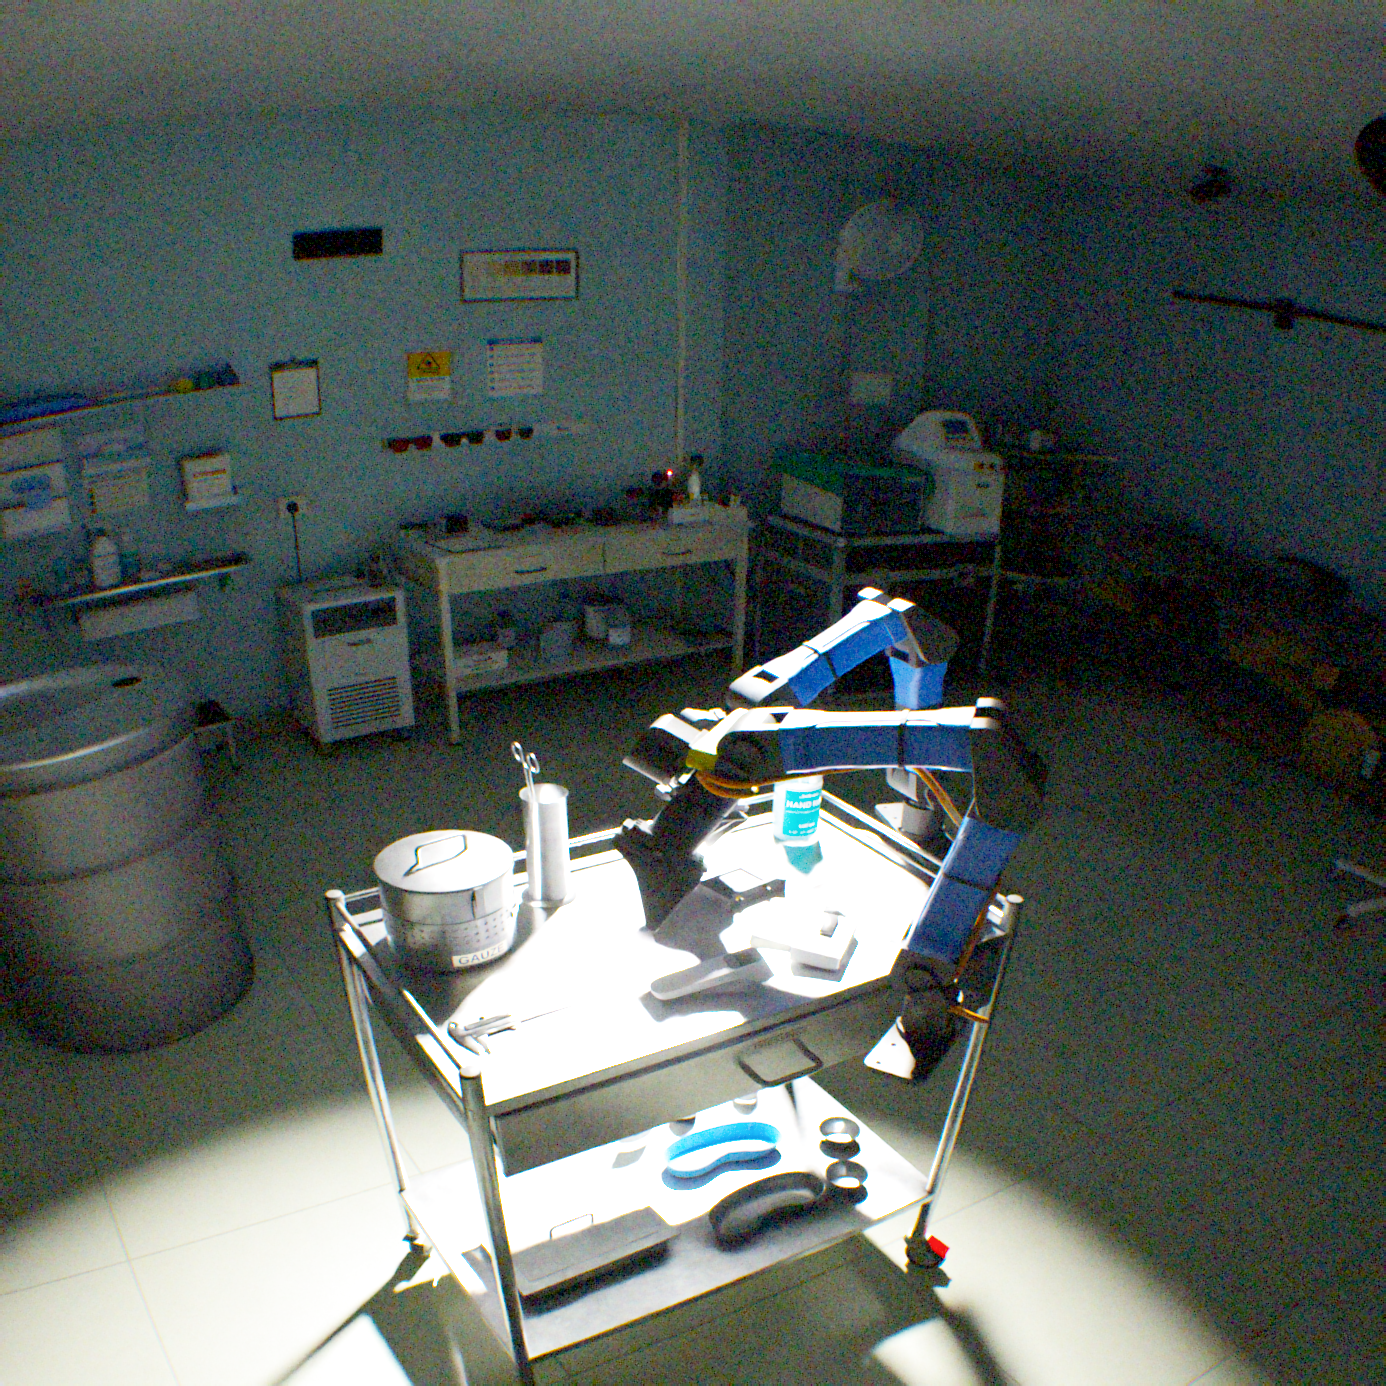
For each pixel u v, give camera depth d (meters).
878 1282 1.966
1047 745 4.096
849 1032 1.441
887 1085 2.450
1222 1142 2.258
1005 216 4.147
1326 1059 2.491
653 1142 1.978
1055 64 1.985
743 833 1.740
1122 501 4.853
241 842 3.387
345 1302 1.905
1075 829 3.509
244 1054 2.509
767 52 2.190
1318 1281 1.892
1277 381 3.836
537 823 1.475
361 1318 1.874
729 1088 1.385
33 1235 1.982
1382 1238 1.972
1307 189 2.977
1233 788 3.831
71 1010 2.397
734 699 1.446
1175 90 2.013
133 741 2.127
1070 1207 2.115
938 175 3.873
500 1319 1.627
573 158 3.233
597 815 3.537
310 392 3.401
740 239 3.640
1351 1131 2.263
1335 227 3.174
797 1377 1.781
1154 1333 1.823
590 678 4.608
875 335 4.126
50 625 3.445
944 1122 2.343
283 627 3.810
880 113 2.964
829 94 2.710
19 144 2.316
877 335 4.130
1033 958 2.876
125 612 3.453
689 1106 1.367
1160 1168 2.200
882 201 3.448
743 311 3.824
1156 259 3.988
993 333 4.540
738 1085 1.391
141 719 2.223
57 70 1.672
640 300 3.740
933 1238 1.959
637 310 3.763
